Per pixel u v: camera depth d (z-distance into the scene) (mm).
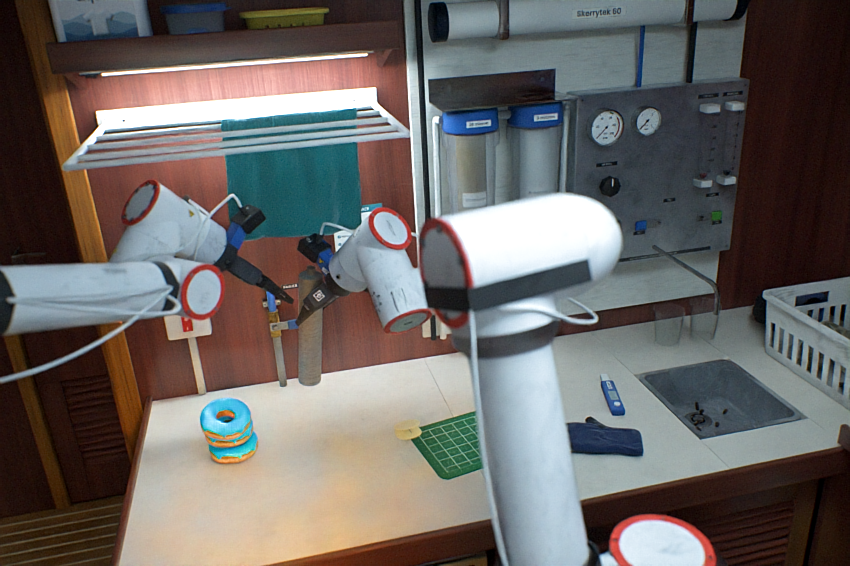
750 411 1598
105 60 1221
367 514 1244
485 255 701
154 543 1205
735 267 1865
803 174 1808
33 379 2493
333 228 1373
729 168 1666
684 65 1611
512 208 748
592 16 1447
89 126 1393
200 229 1057
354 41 1302
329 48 1296
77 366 2514
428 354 1751
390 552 1158
